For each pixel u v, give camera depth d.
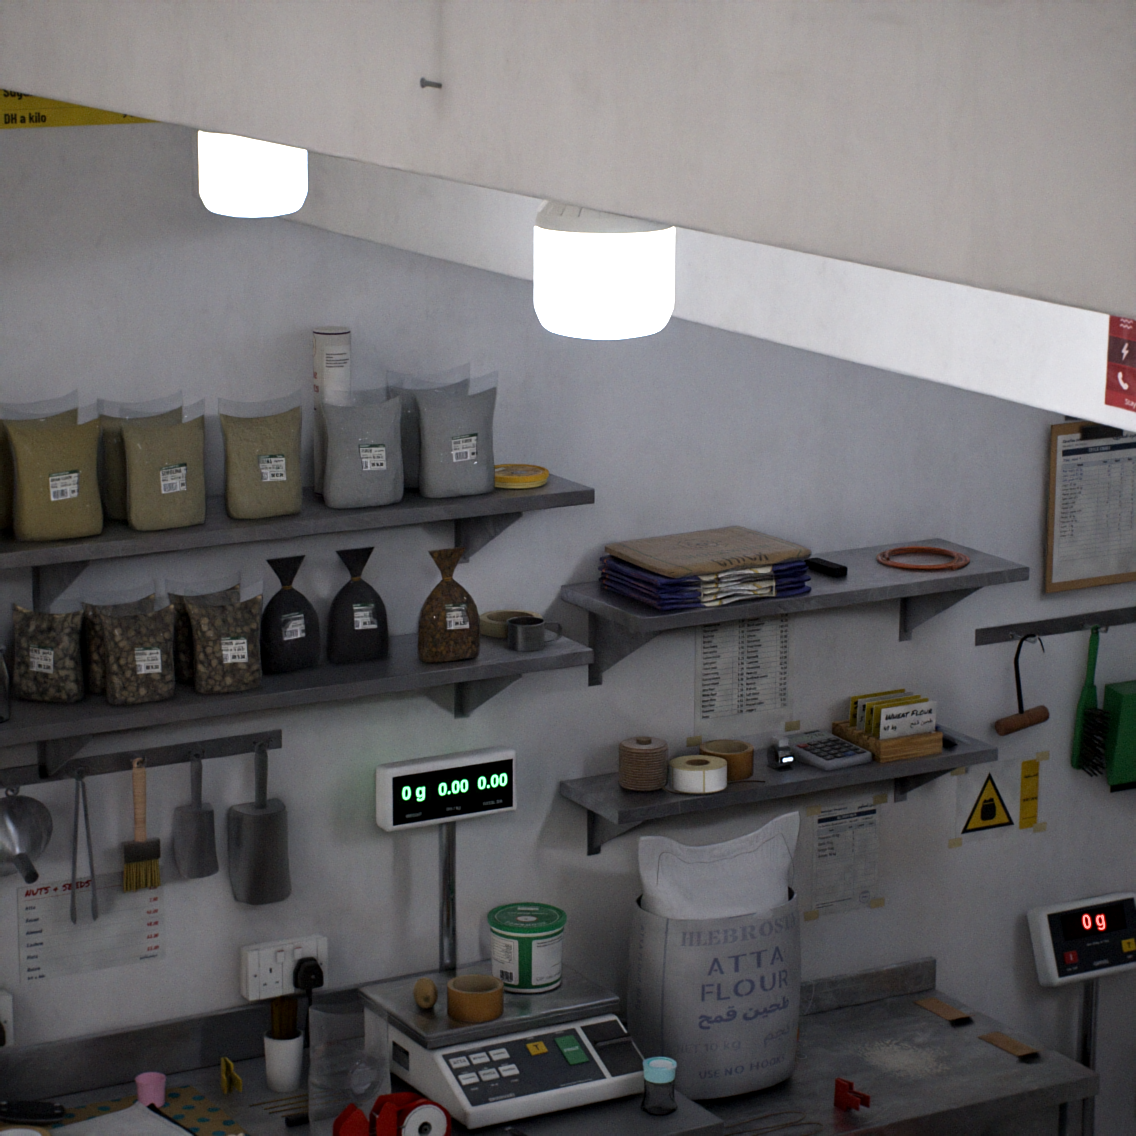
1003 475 5.949
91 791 5.151
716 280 3.728
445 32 2.373
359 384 5.249
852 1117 5.464
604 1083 5.149
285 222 5.128
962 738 5.866
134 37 2.892
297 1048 5.215
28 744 5.081
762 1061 5.537
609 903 5.694
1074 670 6.125
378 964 5.480
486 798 5.375
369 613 5.187
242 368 5.140
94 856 5.175
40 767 5.094
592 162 2.206
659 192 2.133
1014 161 1.799
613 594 5.451
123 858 5.161
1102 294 1.744
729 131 2.051
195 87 2.784
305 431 5.217
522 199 4.111
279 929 5.371
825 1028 5.870
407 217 4.398
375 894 5.451
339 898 5.417
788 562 5.454
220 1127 5.074
